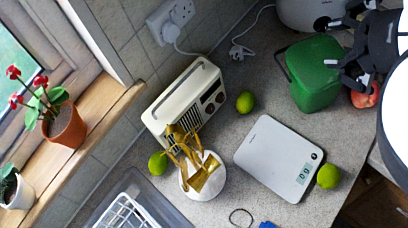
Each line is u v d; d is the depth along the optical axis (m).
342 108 0.760
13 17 0.505
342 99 0.773
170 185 0.761
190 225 0.694
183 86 0.726
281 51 0.756
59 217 0.721
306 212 0.653
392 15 0.247
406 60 0.136
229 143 0.784
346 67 0.367
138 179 0.785
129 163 0.818
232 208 0.698
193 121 0.759
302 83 0.643
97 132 0.685
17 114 0.629
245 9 1.002
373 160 0.673
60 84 0.707
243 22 0.994
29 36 0.563
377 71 0.303
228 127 0.808
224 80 0.888
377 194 0.854
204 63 0.748
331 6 0.789
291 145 0.725
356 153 0.691
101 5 0.529
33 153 0.701
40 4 0.531
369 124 0.719
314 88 0.628
